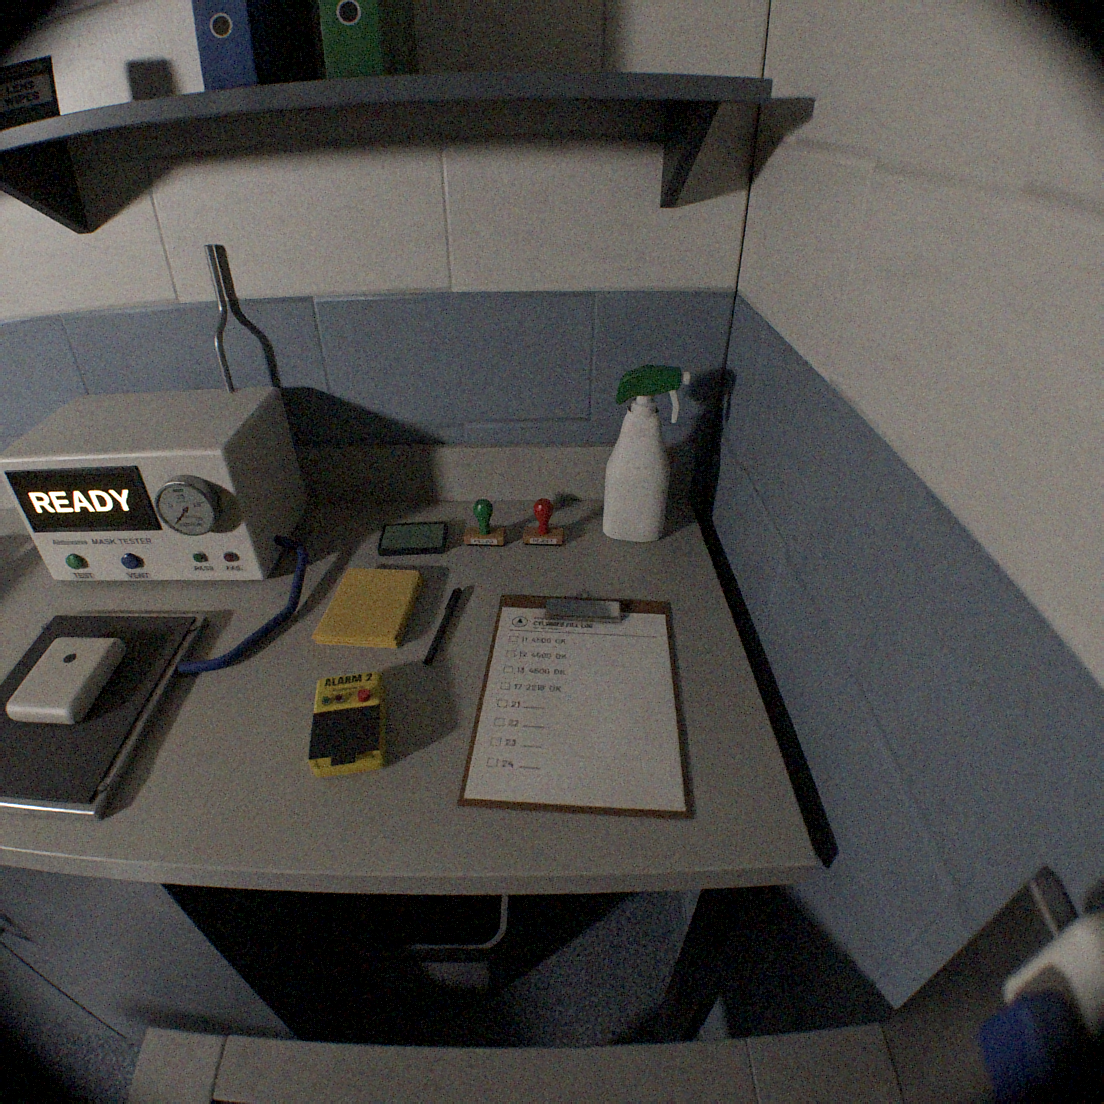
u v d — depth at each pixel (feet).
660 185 2.695
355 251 2.829
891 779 1.638
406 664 2.531
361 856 1.878
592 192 2.710
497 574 3.003
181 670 2.433
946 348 1.384
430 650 2.551
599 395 3.263
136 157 2.544
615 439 3.410
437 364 3.152
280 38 1.974
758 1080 1.388
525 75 1.817
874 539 1.744
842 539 1.940
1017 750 1.161
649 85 1.837
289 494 3.185
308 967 3.261
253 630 2.686
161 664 2.425
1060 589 1.058
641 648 2.583
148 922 2.216
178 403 2.910
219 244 2.782
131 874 1.867
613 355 3.142
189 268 2.836
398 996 3.949
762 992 2.576
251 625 2.712
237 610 2.790
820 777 2.091
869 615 1.774
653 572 3.016
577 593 2.879
